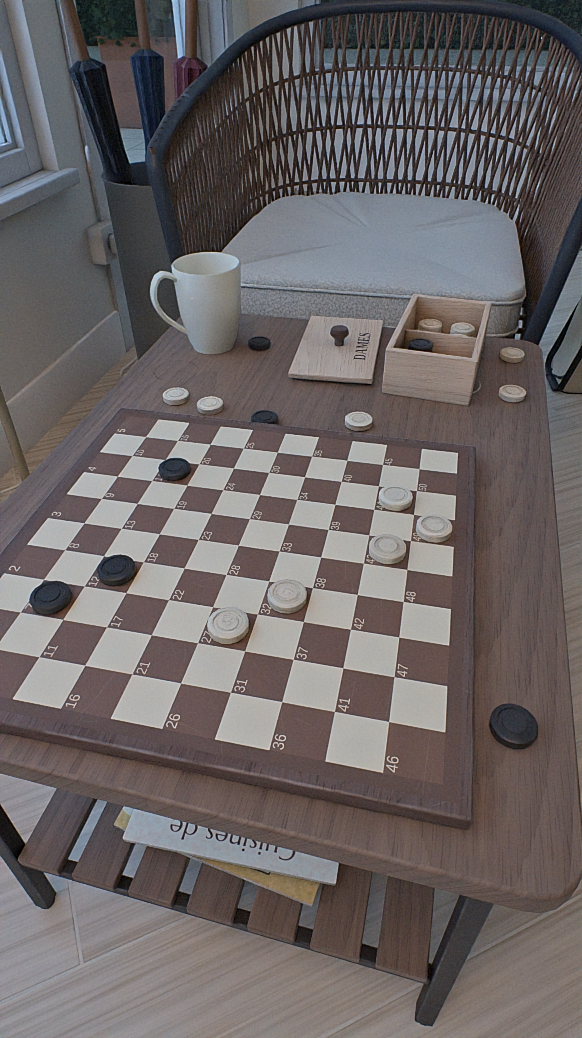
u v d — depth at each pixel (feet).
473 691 1.390
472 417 2.322
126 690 1.395
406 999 2.142
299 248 3.532
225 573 1.665
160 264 4.461
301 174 4.472
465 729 1.316
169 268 4.483
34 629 1.529
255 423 2.221
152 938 2.286
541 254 3.622
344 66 4.187
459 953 1.625
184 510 1.862
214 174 3.789
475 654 1.517
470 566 1.676
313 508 1.863
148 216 4.257
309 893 1.949
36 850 2.070
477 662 1.500
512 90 3.995
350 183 4.527
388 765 1.257
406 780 1.233
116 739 1.308
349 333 2.781
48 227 4.538
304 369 2.533
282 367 2.633
